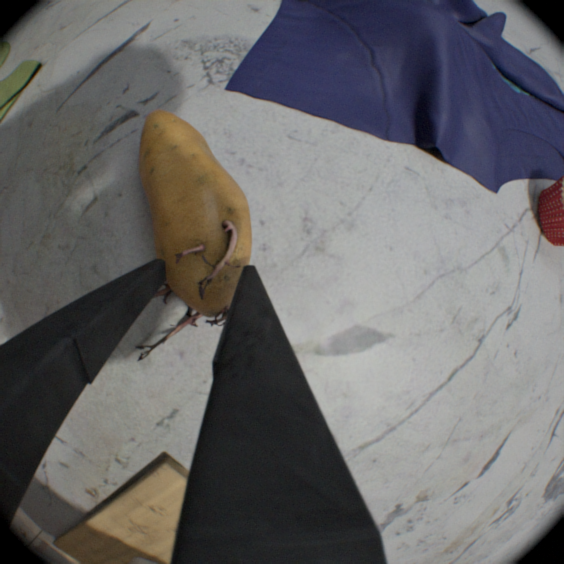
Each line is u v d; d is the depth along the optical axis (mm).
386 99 165
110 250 165
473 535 171
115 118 165
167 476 153
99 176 165
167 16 166
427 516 169
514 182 172
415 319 169
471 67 144
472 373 170
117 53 165
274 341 66
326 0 152
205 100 167
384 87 163
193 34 167
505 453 171
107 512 151
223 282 130
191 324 156
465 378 170
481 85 158
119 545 150
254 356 59
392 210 169
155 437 165
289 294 167
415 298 169
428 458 169
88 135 165
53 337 53
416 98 156
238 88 166
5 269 162
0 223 162
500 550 173
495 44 138
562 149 172
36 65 152
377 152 169
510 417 171
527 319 172
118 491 163
